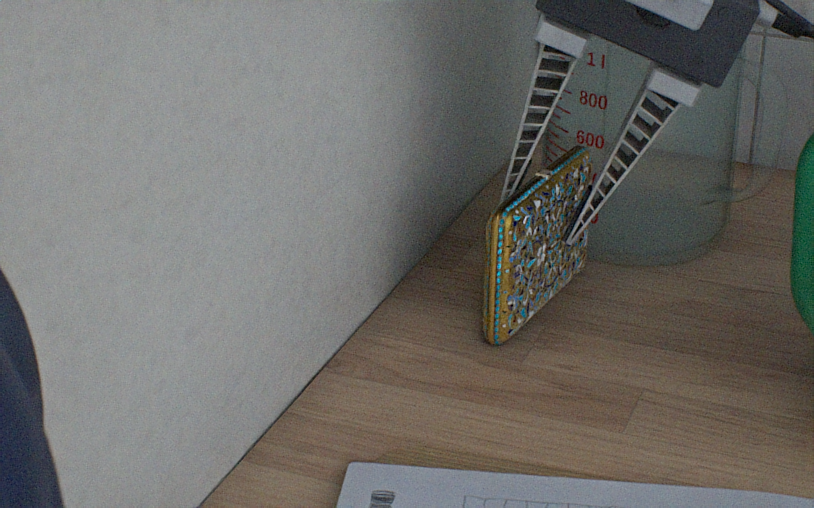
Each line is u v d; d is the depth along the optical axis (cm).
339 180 68.7
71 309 48.3
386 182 74.7
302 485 61.4
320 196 66.8
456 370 70.3
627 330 74.2
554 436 65.1
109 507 53.0
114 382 51.9
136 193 51.1
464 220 86.2
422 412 66.8
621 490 60.7
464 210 87.5
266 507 59.9
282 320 65.1
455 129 83.9
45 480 35.1
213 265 57.7
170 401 56.2
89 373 50.1
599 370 70.5
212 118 55.5
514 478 61.4
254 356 62.9
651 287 78.6
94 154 48.0
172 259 54.4
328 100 65.8
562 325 74.6
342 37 66.1
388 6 70.7
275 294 63.9
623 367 70.8
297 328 66.9
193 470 59.1
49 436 48.3
